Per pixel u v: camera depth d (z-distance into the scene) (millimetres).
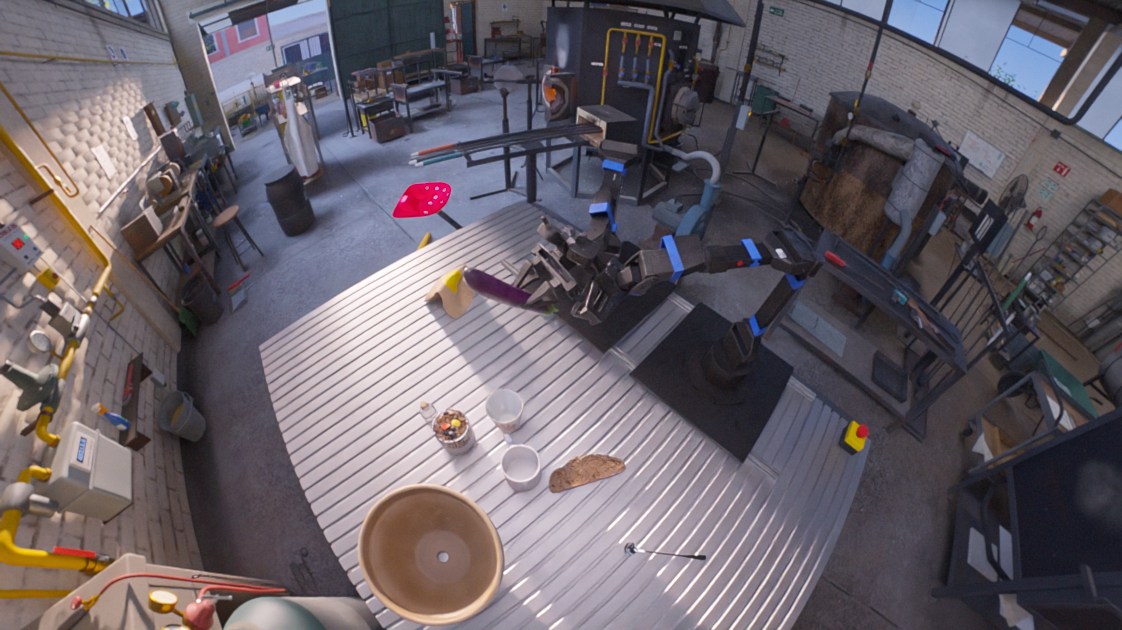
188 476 1074
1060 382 1025
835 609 853
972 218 3431
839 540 1115
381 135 4103
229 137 4843
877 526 1108
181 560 666
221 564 822
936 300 1723
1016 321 1946
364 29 5791
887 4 1261
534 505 665
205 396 1472
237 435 1361
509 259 1214
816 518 594
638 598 516
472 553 565
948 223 4069
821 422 786
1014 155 2387
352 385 838
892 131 1875
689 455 750
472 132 4357
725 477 704
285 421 723
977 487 1041
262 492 1181
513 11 8321
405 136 4353
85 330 622
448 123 4673
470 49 8714
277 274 2332
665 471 724
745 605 481
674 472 721
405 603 420
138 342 1155
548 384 884
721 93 6944
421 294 1082
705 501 666
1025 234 2649
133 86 1488
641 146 2682
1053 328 2158
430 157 1824
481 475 706
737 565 547
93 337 742
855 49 4060
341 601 686
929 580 771
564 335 995
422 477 687
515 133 2098
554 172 3376
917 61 3181
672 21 1920
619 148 845
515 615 487
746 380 857
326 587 942
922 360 1731
